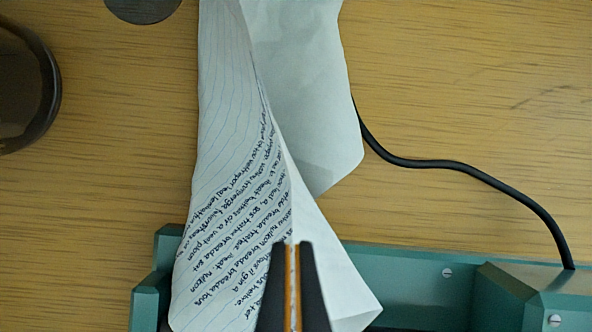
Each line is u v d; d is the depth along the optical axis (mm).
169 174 279
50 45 274
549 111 284
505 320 212
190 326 221
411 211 284
